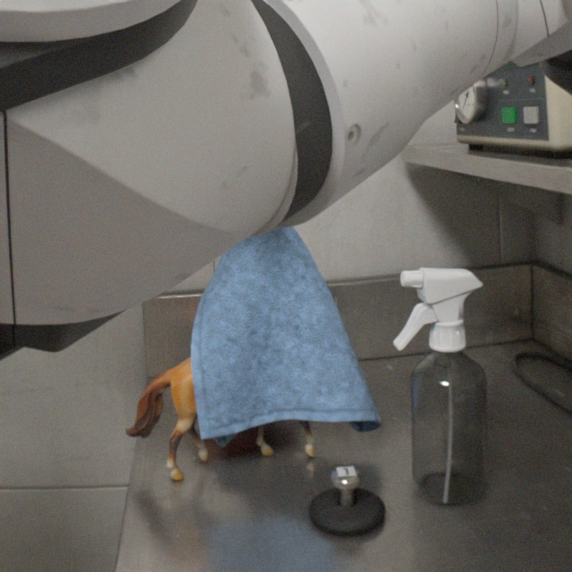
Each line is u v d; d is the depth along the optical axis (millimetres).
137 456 677
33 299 138
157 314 914
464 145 859
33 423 905
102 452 909
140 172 110
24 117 98
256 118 129
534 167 553
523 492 552
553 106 571
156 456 677
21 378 908
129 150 108
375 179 966
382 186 966
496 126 684
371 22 156
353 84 146
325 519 529
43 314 143
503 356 895
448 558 471
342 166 148
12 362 909
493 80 687
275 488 603
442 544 491
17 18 86
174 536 528
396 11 163
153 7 100
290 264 666
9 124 98
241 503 579
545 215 898
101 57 99
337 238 956
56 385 911
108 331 923
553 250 923
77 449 907
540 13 214
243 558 494
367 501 550
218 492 600
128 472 910
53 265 127
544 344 917
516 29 218
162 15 104
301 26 144
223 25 127
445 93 191
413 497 567
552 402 727
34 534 892
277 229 674
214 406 625
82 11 89
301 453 670
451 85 191
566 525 492
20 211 114
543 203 899
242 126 126
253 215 139
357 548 498
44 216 115
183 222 120
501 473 591
